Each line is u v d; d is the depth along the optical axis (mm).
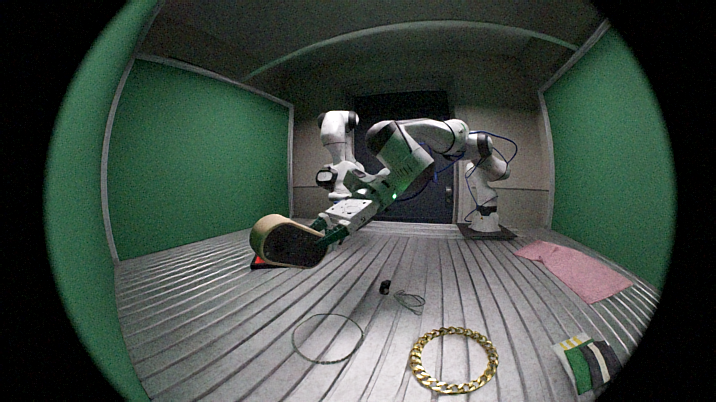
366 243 828
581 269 299
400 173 405
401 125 429
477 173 850
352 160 1071
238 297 366
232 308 312
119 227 329
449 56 1209
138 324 132
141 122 382
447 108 1479
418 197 1670
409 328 290
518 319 238
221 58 925
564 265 366
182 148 627
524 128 1105
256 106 1040
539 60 694
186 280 372
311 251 336
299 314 333
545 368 96
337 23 959
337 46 1280
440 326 294
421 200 1665
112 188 296
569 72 360
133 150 378
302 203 1824
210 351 173
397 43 1223
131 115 320
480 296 356
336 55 1429
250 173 1078
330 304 378
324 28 1009
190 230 697
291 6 696
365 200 408
